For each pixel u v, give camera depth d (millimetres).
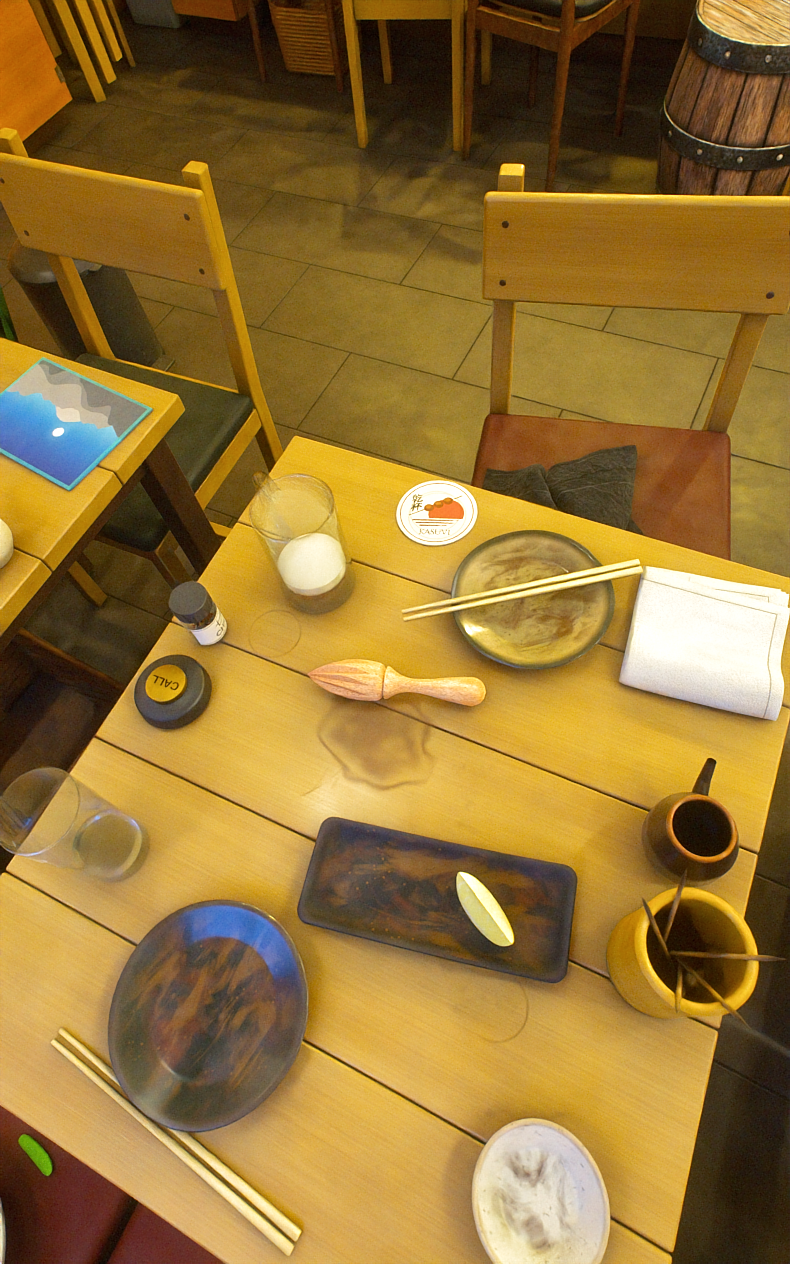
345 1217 509
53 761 1460
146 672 716
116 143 2648
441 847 611
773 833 1257
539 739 664
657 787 631
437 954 567
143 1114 550
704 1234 1013
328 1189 518
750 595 703
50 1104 562
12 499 881
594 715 670
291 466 859
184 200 1017
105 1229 734
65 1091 565
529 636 706
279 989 574
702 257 928
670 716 661
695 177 1930
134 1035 566
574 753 654
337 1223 508
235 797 667
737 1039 1117
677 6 2340
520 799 639
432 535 786
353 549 790
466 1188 510
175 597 699
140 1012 575
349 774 666
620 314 1933
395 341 1974
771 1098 1078
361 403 1872
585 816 626
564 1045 545
